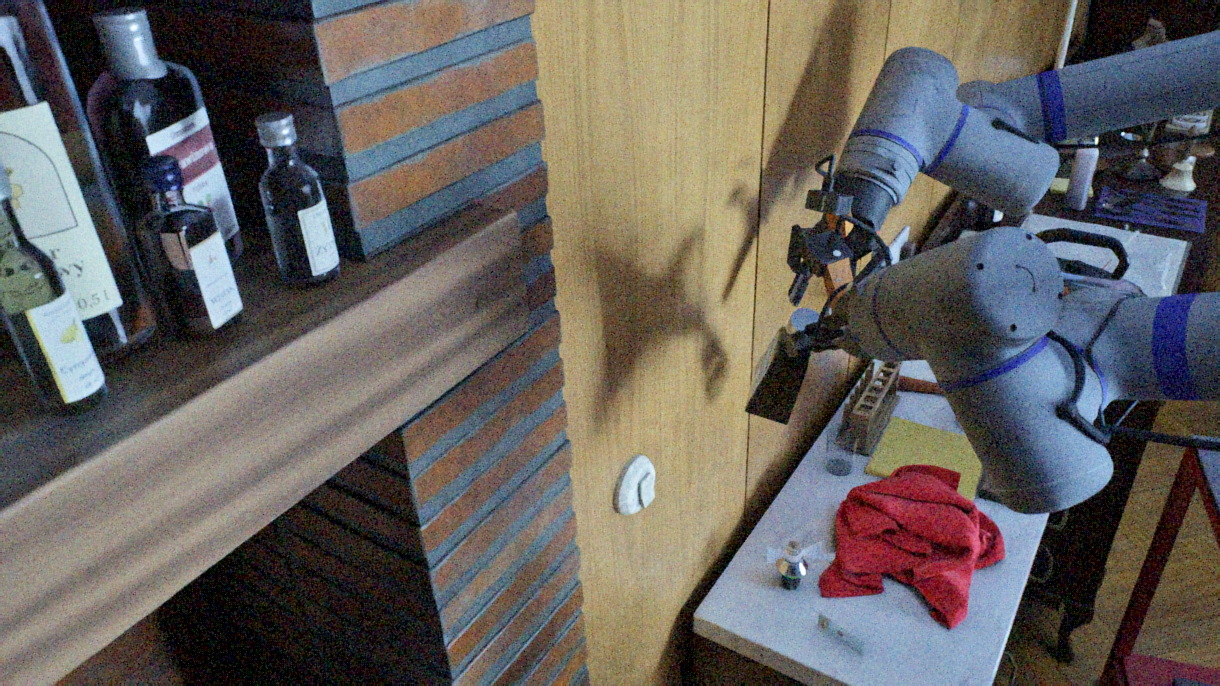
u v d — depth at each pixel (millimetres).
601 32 784
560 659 987
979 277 726
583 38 764
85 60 669
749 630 1289
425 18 576
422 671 833
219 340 506
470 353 639
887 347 863
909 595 1329
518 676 914
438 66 603
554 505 887
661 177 943
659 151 925
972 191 1162
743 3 1000
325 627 914
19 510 394
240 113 588
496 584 839
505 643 874
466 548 773
